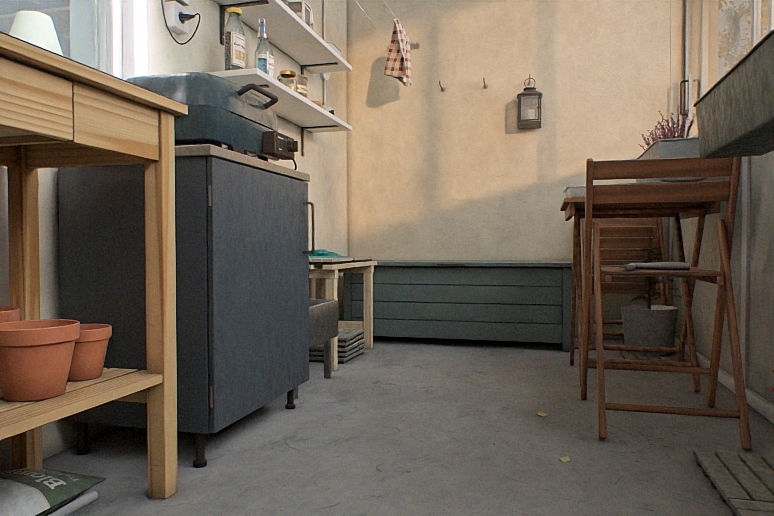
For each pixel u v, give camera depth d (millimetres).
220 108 1529
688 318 2286
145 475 1407
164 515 1198
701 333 2700
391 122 3762
